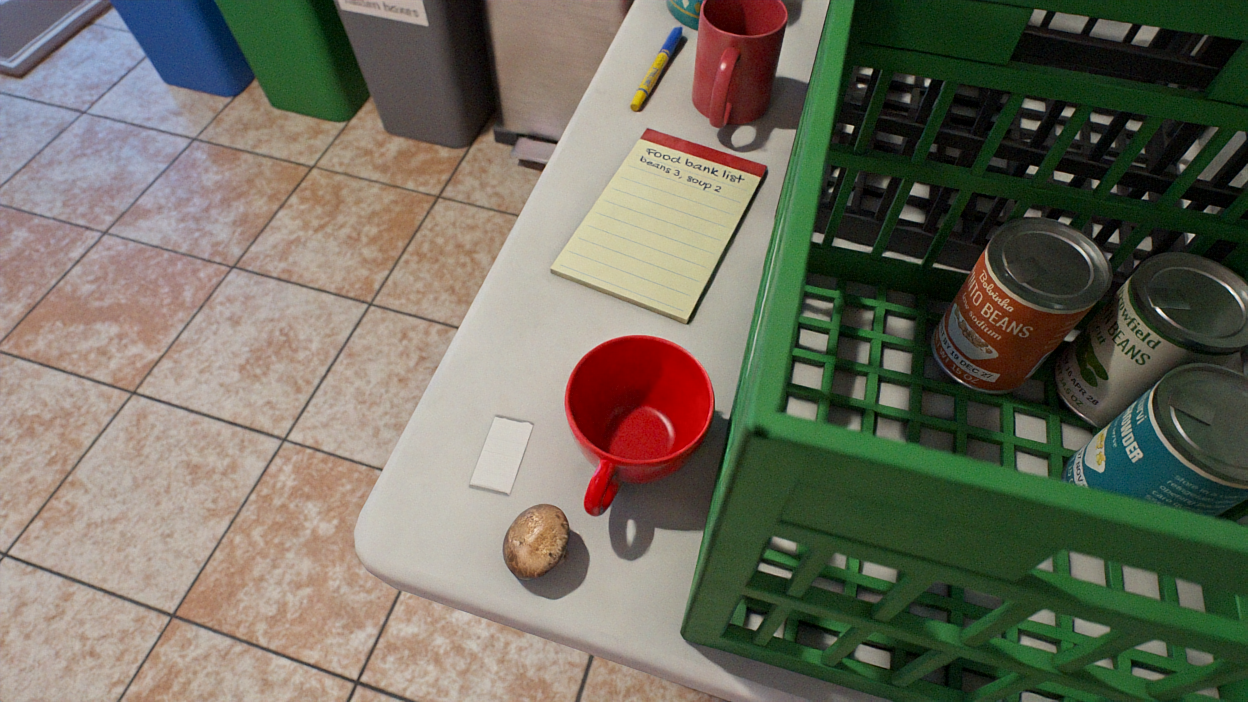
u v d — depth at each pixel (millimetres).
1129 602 265
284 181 1743
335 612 1187
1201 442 413
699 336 593
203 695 1117
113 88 1935
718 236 644
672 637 463
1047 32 463
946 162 702
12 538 1253
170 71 1892
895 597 315
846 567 482
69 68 1982
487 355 581
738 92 707
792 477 247
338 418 1386
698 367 499
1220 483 405
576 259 629
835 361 570
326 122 1863
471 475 524
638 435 535
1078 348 531
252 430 1373
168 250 1621
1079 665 318
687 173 689
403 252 1621
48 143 1816
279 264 1598
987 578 271
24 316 1518
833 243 650
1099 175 523
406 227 1662
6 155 1788
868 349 586
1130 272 586
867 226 630
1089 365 518
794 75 785
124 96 1917
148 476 1318
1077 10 406
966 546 256
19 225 1659
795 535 286
